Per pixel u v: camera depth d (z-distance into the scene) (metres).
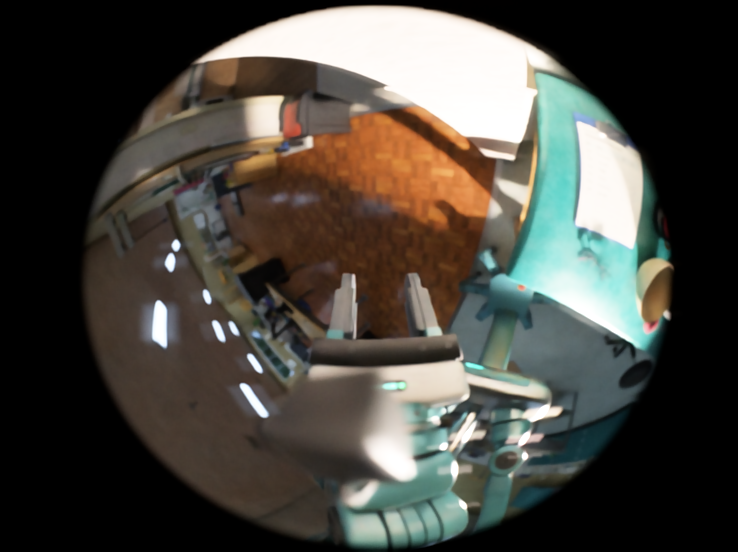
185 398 1.011
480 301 1.344
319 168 1.569
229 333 6.857
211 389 1.867
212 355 3.114
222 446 0.833
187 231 5.941
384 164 1.177
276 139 1.069
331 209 1.825
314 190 1.809
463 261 1.264
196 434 0.645
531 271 0.389
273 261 3.673
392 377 0.091
